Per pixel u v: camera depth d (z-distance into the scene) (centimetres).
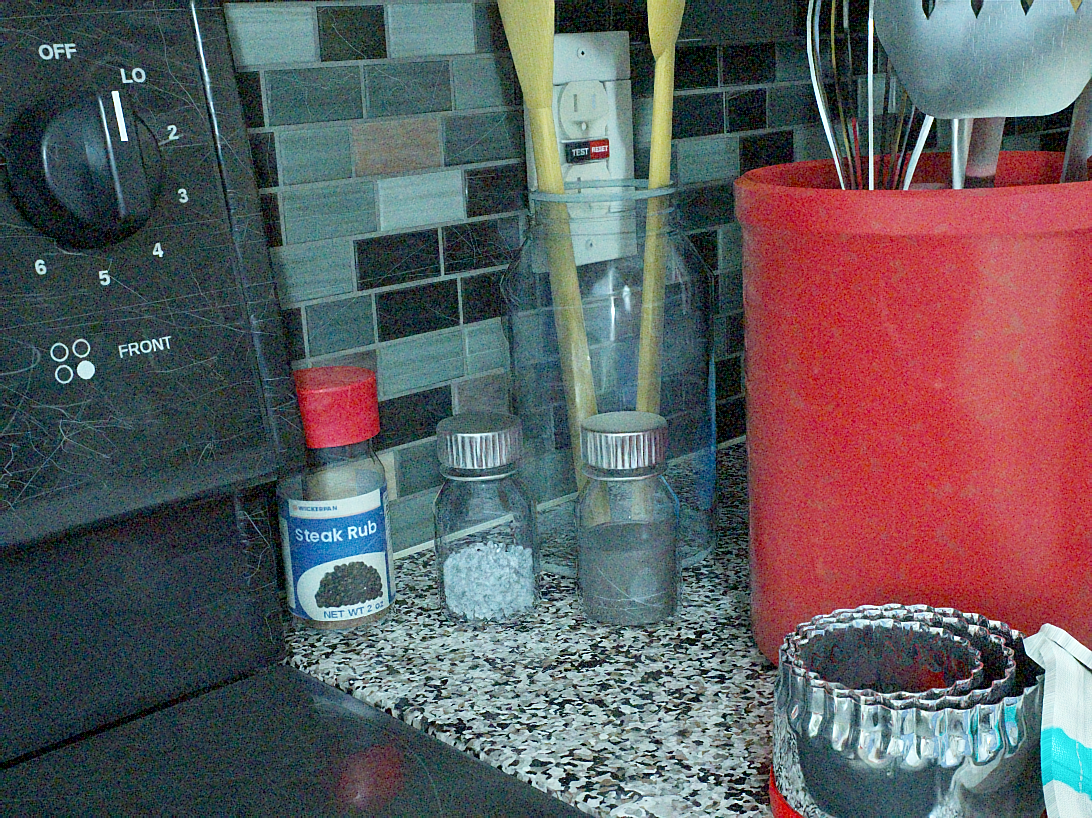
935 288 45.9
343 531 57.5
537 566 59.9
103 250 45.3
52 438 44.0
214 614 51.9
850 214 46.4
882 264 46.4
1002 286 45.6
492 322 71.0
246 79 59.7
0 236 43.1
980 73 41.6
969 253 45.4
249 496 52.2
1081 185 45.2
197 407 47.3
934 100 42.2
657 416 58.5
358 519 57.7
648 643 57.0
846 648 45.5
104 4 45.5
